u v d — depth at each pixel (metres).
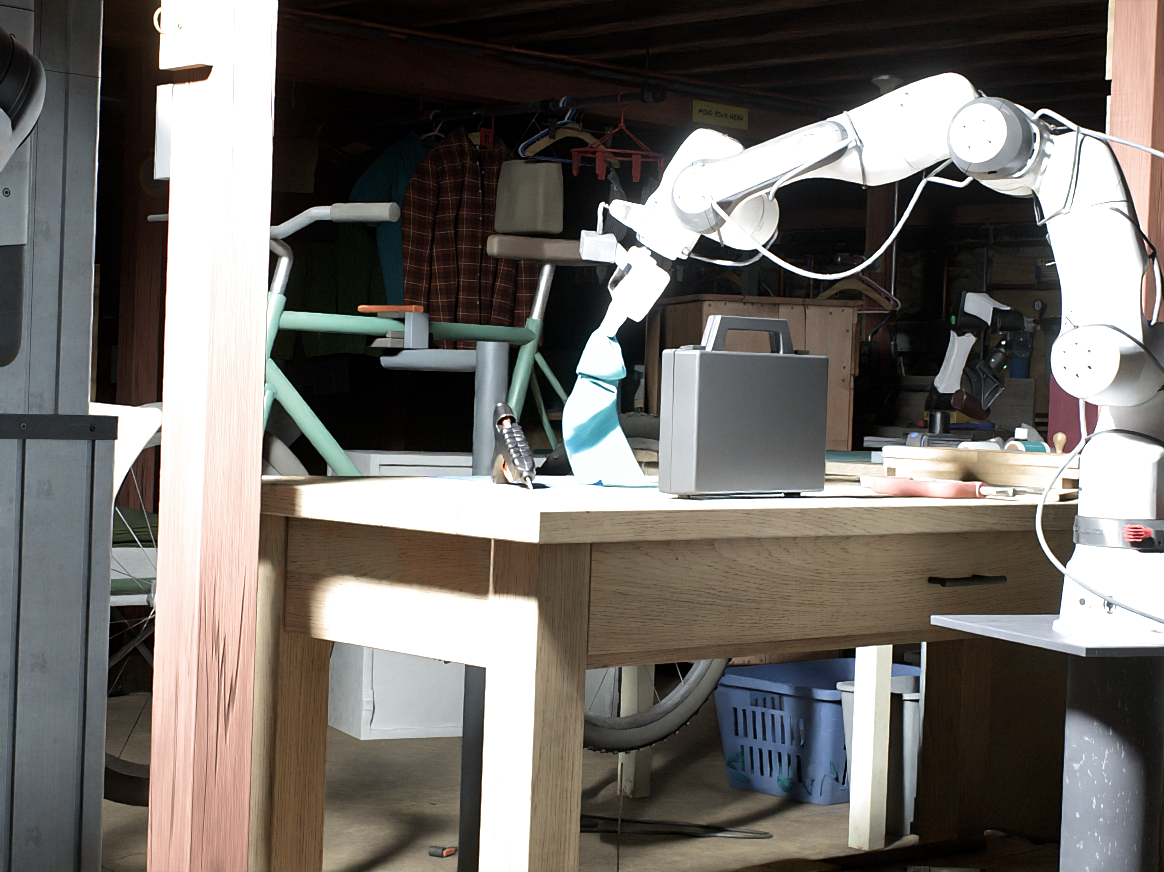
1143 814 2.752
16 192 1.535
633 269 3.152
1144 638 2.651
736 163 2.982
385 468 6.006
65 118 1.655
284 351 8.335
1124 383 2.706
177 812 2.670
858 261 9.058
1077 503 3.241
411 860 4.493
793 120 8.666
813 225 11.840
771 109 8.576
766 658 7.573
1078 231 2.787
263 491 2.887
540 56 7.417
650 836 4.826
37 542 1.633
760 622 2.867
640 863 4.546
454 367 3.848
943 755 4.017
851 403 7.614
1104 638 2.683
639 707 5.266
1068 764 2.792
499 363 3.774
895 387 8.845
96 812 1.680
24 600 1.627
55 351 1.658
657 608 2.735
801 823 5.038
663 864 4.545
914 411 8.845
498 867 2.636
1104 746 2.750
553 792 2.625
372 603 2.825
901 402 8.893
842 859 3.685
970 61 7.461
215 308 2.651
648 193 7.442
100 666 1.678
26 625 1.629
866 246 9.198
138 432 3.149
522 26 7.258
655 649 2.736
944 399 6.441
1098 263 2.767
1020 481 3.784
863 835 4.765
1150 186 4.021
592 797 5.263
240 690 2.696
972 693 4.010
